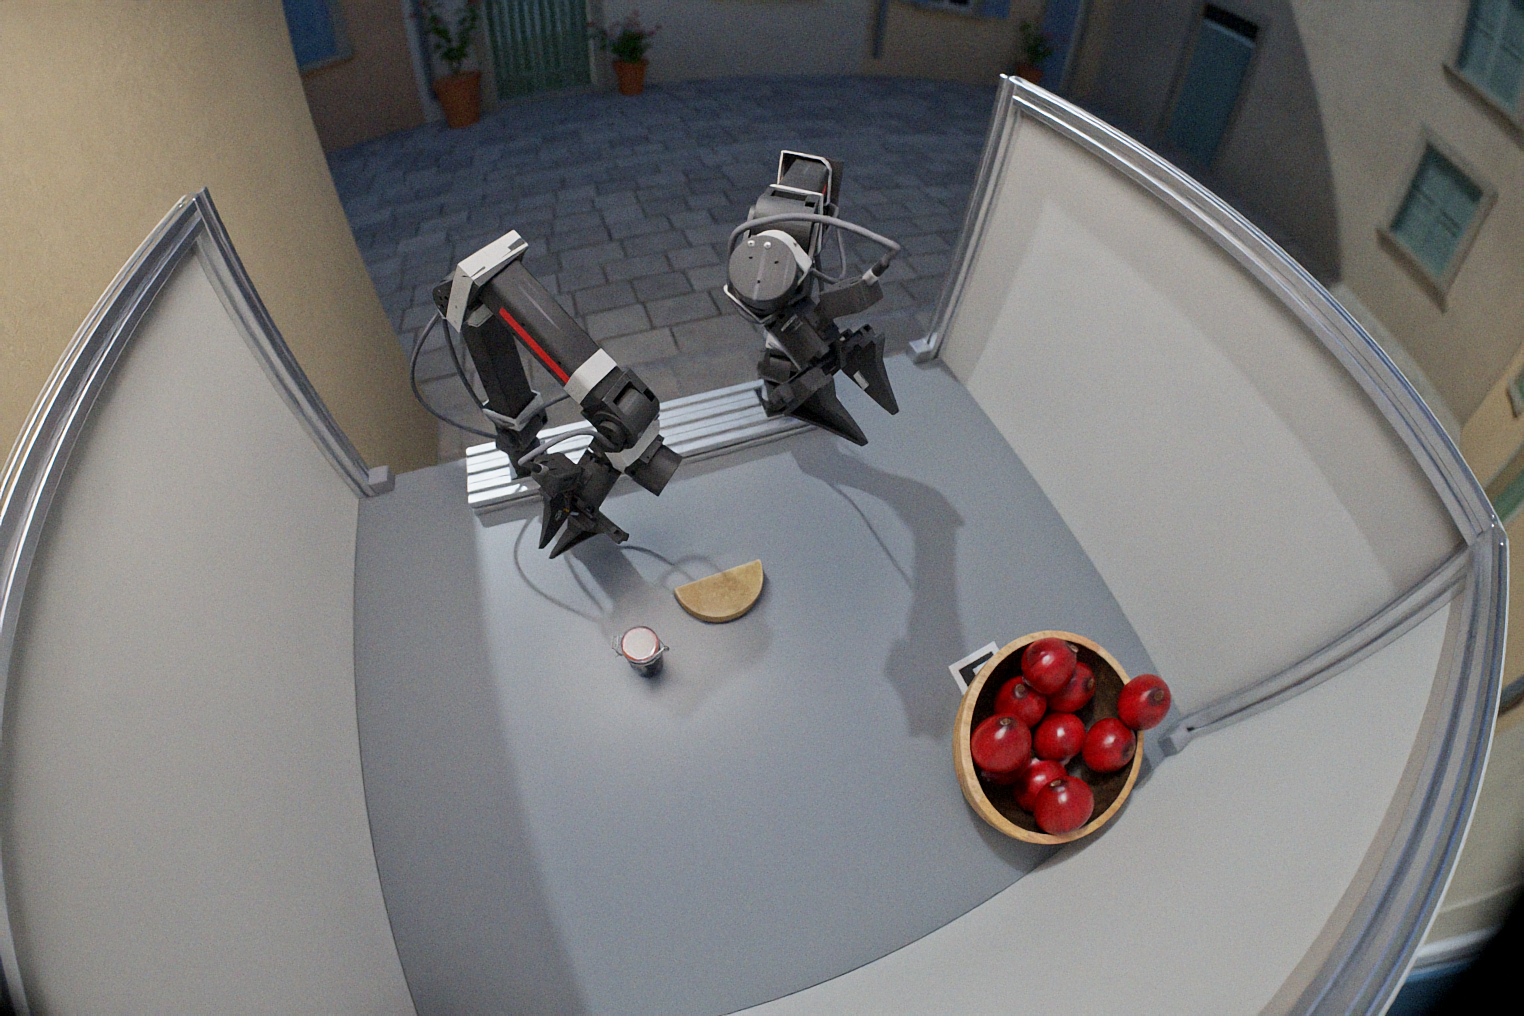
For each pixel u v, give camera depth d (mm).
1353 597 308
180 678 291
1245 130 4413
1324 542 362
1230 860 194
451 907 426
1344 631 310
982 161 824
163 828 175
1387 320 2994
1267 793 236
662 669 699
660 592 782
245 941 171
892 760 603
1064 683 538
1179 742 519
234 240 716
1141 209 584
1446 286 2028
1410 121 1948
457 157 3852
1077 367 778
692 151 3781
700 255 2779
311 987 195
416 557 793
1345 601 319
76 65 250
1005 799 529
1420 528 222
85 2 224
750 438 955
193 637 334
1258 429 463
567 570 800
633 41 4406
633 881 488
